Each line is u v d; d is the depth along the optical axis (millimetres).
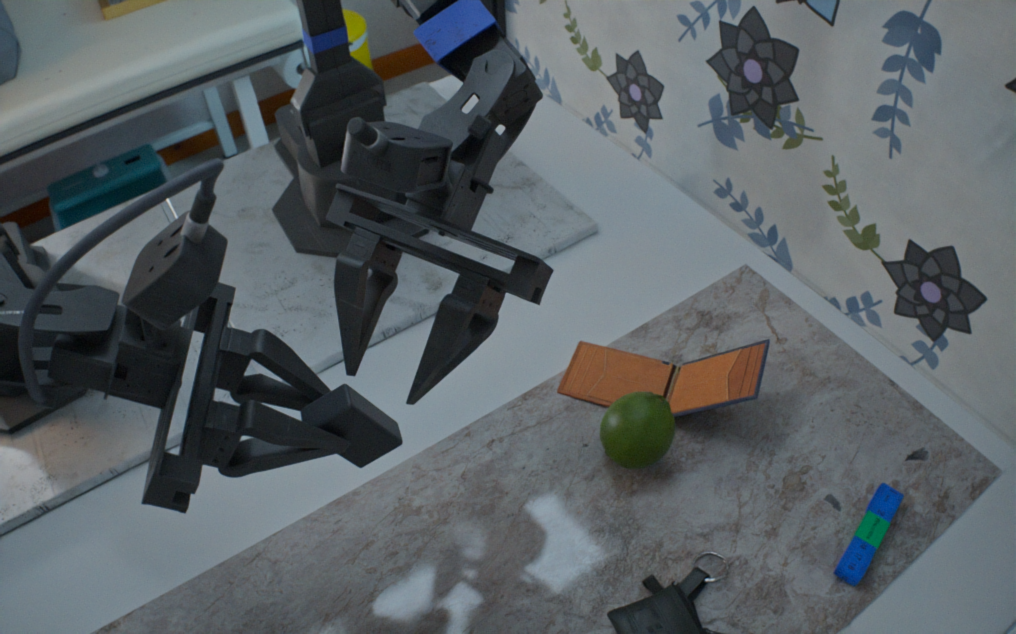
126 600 598
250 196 947
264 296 821
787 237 810
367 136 361
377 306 504
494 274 453
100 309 399
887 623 556
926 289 675
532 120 1059
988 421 671
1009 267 587
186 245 350
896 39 587
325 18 739
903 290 700
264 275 844
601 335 780
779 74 715
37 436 701
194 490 378
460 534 631
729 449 675
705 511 634
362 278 476
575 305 810
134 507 660
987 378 653
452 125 466
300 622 581
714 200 889
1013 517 608
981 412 675
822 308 791
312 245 862
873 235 704
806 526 618
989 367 646
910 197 647
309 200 876
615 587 592
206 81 1536
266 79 2383
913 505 623
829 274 779
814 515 624
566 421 706
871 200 687
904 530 608
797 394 713
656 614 562
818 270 791
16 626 580
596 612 579
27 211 2152
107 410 721
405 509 650
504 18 1099
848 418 690
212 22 1520
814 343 755
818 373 729
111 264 872
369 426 471
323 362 756
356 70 792
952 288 648
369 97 831
